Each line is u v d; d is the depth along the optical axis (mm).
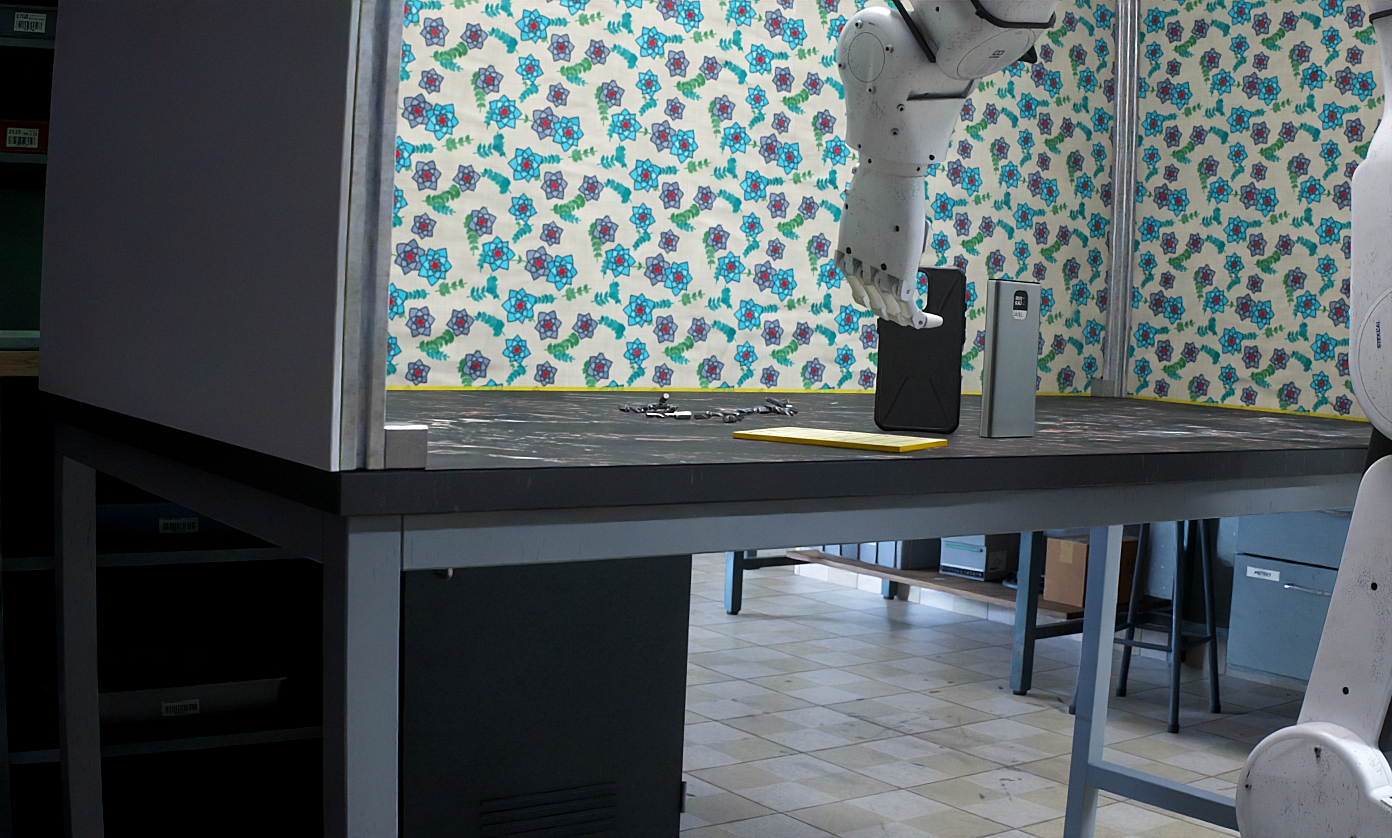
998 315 1470
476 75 1872
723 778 3177
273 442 1042
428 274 1864
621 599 2287
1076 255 2489
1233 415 2144
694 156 2060
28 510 2212
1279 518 3315
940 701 3894
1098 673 2547
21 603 2343
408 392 1812
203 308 1158
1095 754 2566
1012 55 1173
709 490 1127
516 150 1913
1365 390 1312
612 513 1095
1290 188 2274
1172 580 4423
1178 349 2459
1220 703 3923
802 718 3686
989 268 2381
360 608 995
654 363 2056
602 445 1230
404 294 1849
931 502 1264
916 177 1245
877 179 1257
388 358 1846
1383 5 1313
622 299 2020
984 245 2370
